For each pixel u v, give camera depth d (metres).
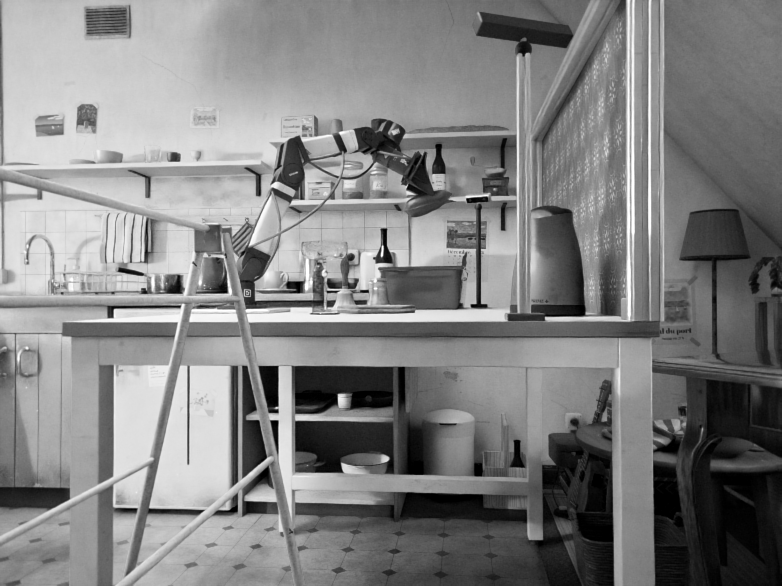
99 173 3.128
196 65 3.182
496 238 3.018
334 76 3.107
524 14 3.011
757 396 1.094
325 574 2.022
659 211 0.982
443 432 2.738
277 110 3.137
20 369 2.610
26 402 2.649
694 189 2.923
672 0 2.172
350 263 3.052
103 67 3.234
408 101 3.067
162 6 3.203
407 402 2.512
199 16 3.182
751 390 1.103
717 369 1.100
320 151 1.720
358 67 3.094
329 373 3.078
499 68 3.021
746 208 2.850
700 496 1.183
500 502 2.637
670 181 2.935
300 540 2.302
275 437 3.002
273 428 2.971
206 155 3.174
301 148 1.669
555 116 1.971
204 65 3.178
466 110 3.037
